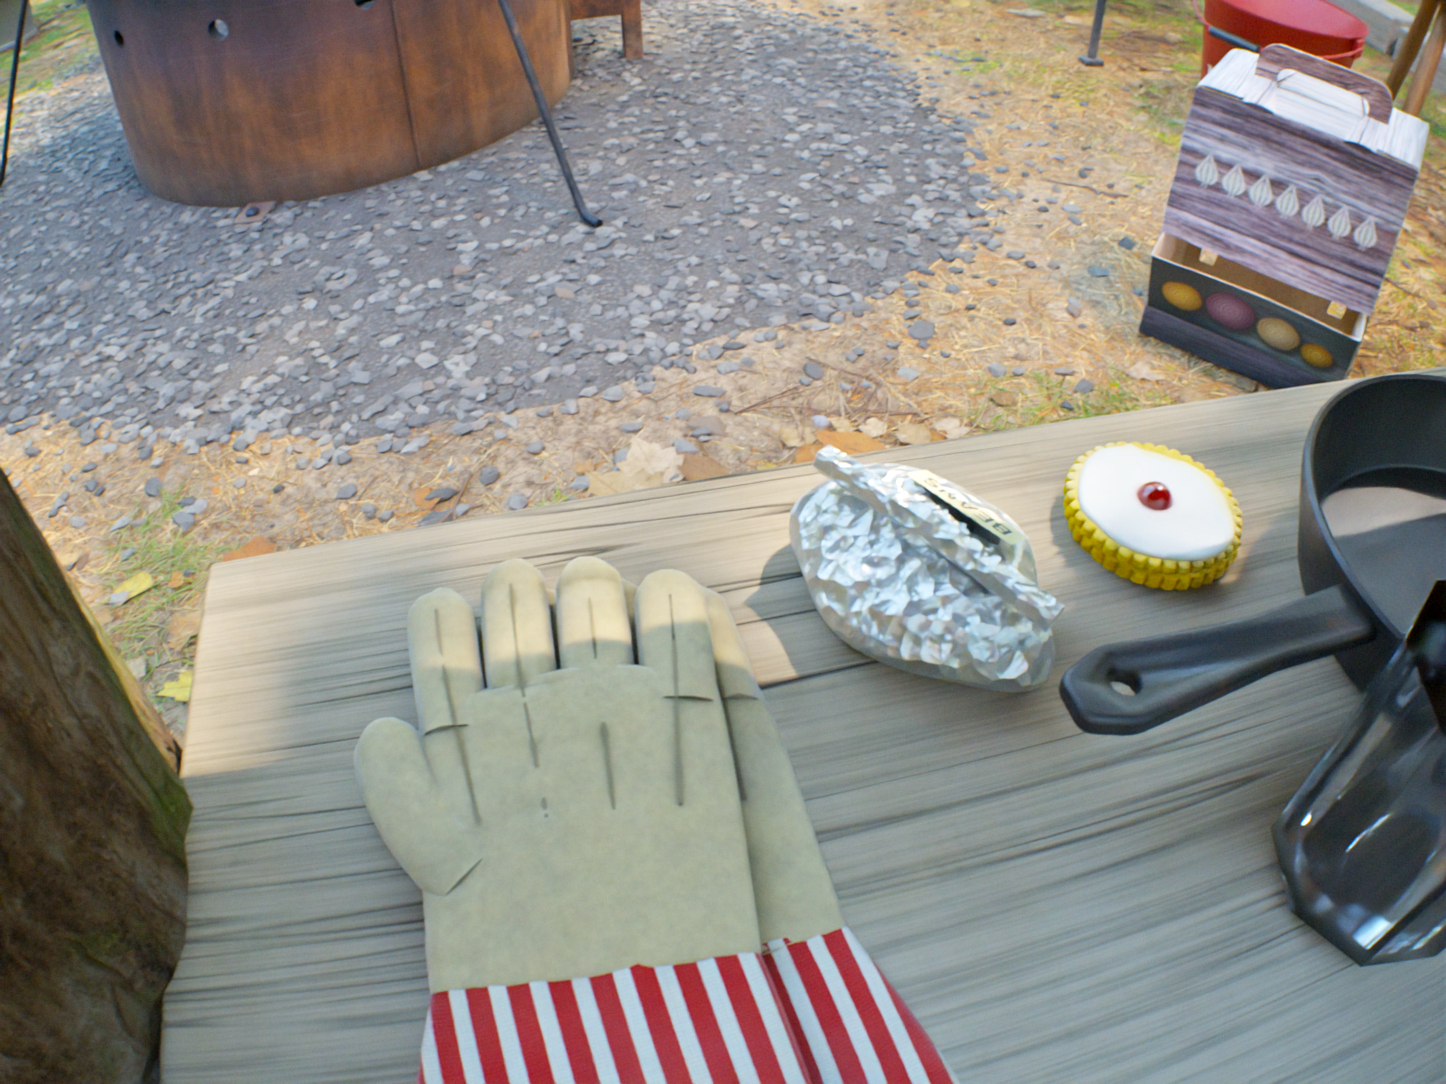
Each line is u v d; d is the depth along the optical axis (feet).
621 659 1.171
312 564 1.396
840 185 4.423
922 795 1.124
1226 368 3.463
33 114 6.129
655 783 1.059
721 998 0.890
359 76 4.258
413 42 4.288
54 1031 0.759
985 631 1.152
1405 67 5.071
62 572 1.045
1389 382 1.397
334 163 4.497
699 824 1.035
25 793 0.748
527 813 1.031
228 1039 0.918
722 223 4.215
